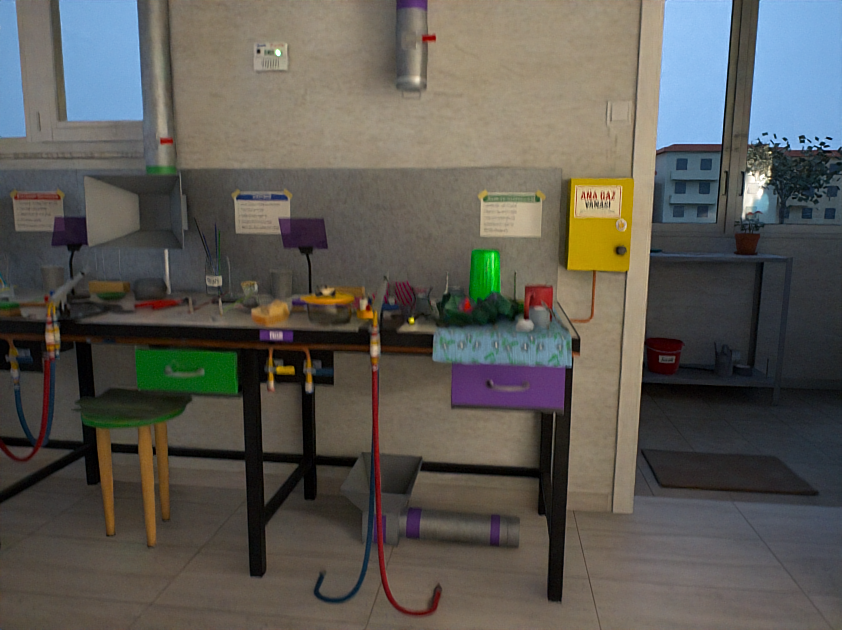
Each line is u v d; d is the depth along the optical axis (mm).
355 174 2256
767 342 4052
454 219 2236
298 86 2249
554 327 1710
